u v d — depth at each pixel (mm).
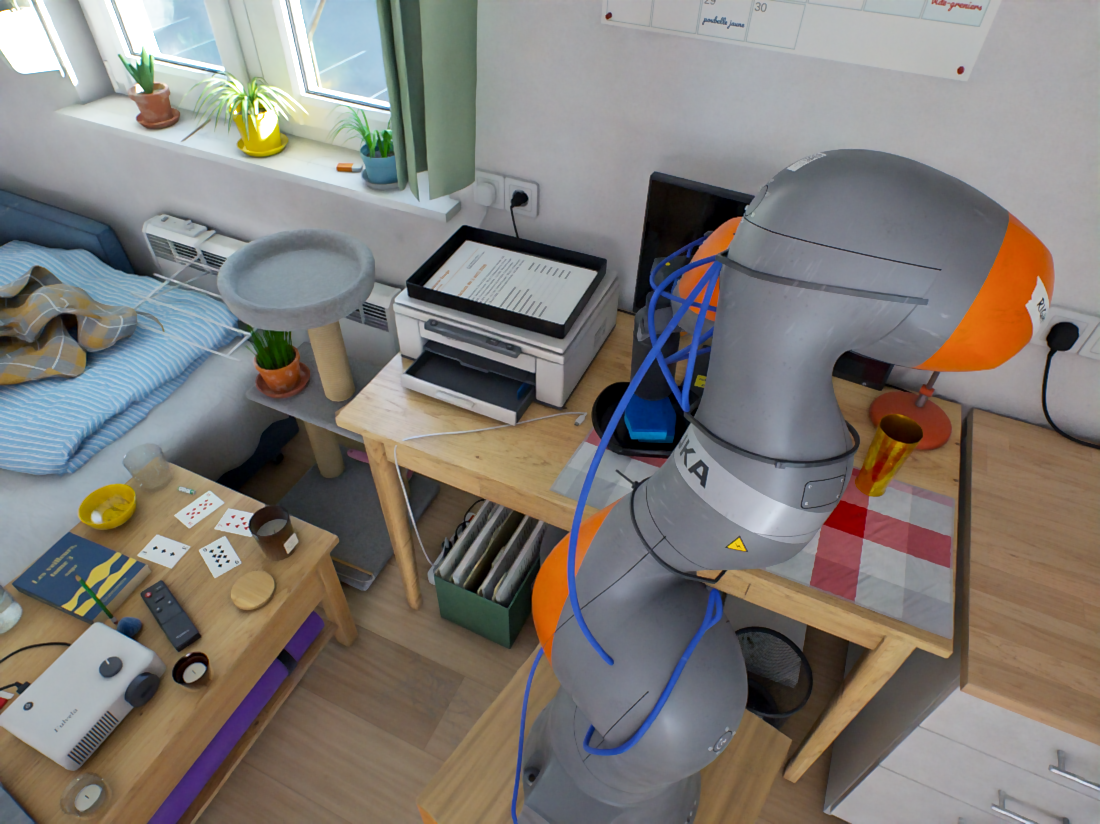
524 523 1785
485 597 1671
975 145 1099
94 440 1628
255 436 1926
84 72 1927
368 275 1453
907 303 450
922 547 1130
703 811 903
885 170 447
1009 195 1123
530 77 1340
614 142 1352
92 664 1195
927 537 1144
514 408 1321
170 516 1516
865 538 1140
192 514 1520
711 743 610
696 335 542
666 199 1218
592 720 641
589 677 621
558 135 1393
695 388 1374
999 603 1060
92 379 1703
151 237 2084
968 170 1125
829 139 1184
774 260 469
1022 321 459
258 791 1515
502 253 1448
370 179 1632
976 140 1094
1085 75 987
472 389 1357
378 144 1566
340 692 1675
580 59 1276
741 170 1282
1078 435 1333
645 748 610
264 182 1841
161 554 1445
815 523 545
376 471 1436
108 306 1878
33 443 1557
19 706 1141
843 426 534
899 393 1371
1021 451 1290
